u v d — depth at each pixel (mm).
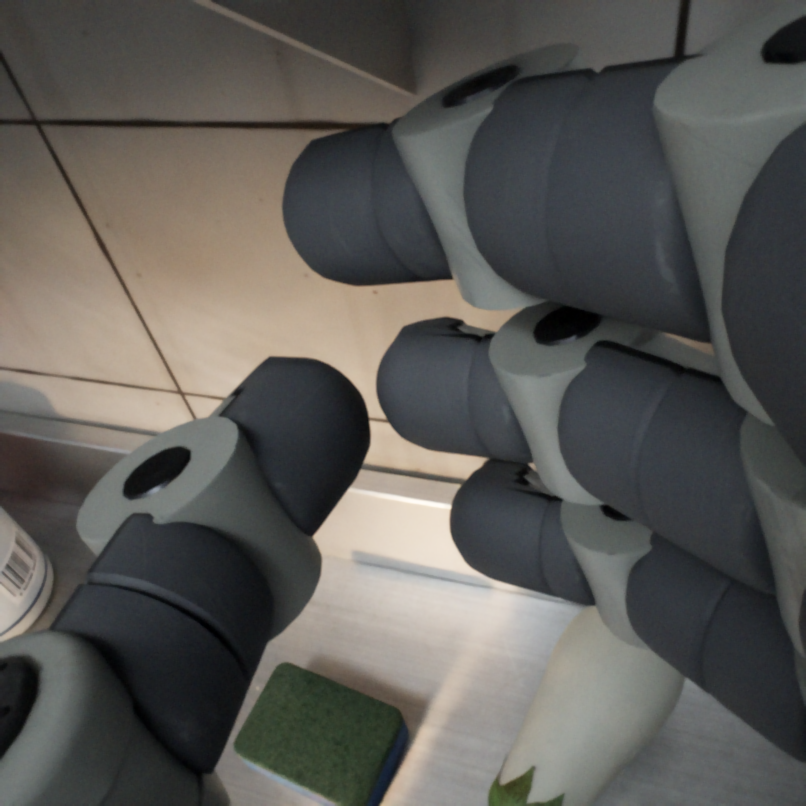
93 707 72
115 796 72
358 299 408
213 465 101
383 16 262
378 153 87
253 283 423
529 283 73
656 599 99
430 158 77
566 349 91
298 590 110
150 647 83
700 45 264
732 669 89
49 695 73
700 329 58
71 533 654
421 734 499
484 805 466
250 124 344
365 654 542
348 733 475
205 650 87
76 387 566
